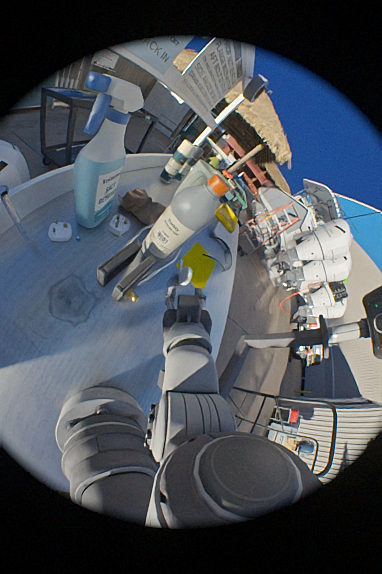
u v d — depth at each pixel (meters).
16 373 0.073
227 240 0.624
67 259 0.191
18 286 0.116
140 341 0.243
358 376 2.900
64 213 0.197
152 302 0.289
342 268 1.457
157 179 0.448
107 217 0.269
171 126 2.762
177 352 0.079
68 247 0.196
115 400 0.138
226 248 0.595
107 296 0.228
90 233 0.233
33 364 0.101
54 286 0.164
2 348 0.070
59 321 0.156
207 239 0.526
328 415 1.133
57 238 0.173
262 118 1.500
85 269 0.212
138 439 0.088
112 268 0.184
